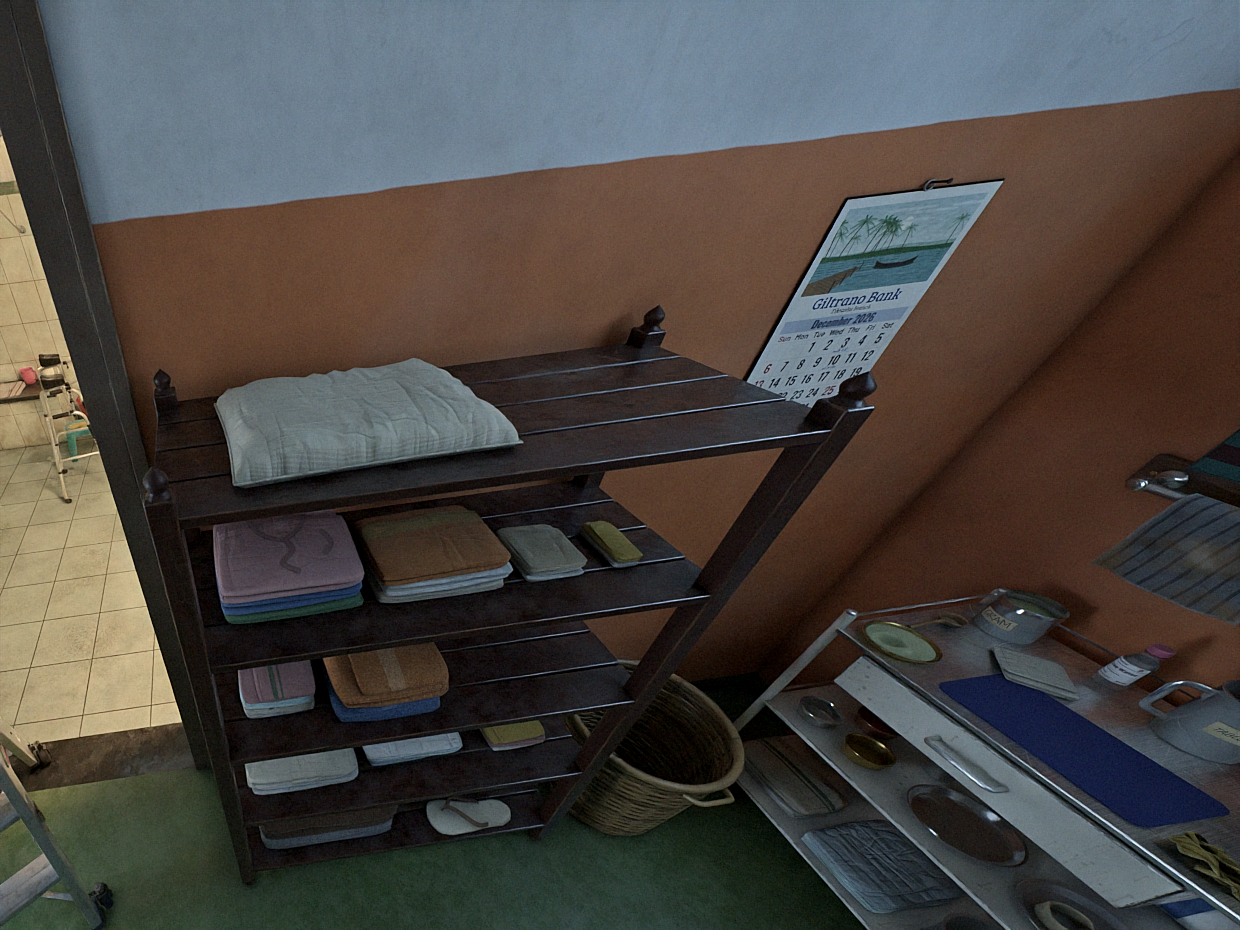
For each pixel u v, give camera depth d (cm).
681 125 79.1
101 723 208.4
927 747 109.2
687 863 152.1
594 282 92.9
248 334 92.1
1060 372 112.9
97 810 180.6
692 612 92.1
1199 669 101.2
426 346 97.1
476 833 150.7
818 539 145.7
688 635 94.6
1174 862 82.4
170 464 76.7
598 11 69.8
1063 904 100.8
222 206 79.3
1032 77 80.1
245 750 108.2
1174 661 103.8
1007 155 86.9
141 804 180.8
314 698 116.6
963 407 120.7
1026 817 96.3
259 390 81.7
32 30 64.3
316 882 157.0
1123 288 103.8
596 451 68.7
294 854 150.7
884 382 113.8
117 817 178.0
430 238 85.3
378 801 128.9
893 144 83.9
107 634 247.2
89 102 70.0
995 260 98.5
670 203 85.9
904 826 115.9
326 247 84.5
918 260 96.2
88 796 184.9
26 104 68.6
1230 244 92.6
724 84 76.4
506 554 90.2
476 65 72.0
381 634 87.8
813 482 73.0
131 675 226.3
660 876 150.2
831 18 72.9
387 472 69.3
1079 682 107.2
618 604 88.2
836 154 84.0
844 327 103.3
